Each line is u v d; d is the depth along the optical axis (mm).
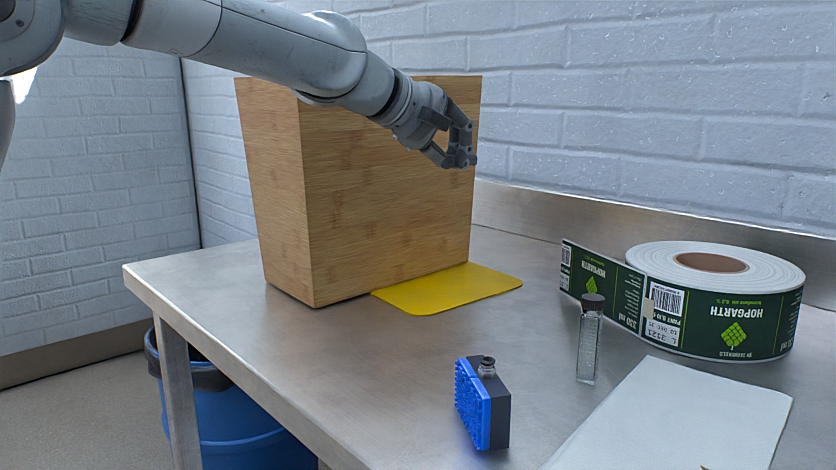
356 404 531
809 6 766
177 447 1007
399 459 454
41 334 2303
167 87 2448
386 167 774
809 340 661
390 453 461
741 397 536
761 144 840
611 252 972
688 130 915
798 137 803
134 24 392
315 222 719
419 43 1343
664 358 619
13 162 2130
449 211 879
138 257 2502
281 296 802
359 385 565
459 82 826
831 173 782
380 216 788
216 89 2252
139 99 2382
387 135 762
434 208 855
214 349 673
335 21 510
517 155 1184
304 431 526
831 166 780
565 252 789
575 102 1060
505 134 1198
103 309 2445
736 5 832
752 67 831
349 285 782
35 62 348
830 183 785
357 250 776
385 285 827
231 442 1260
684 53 898
